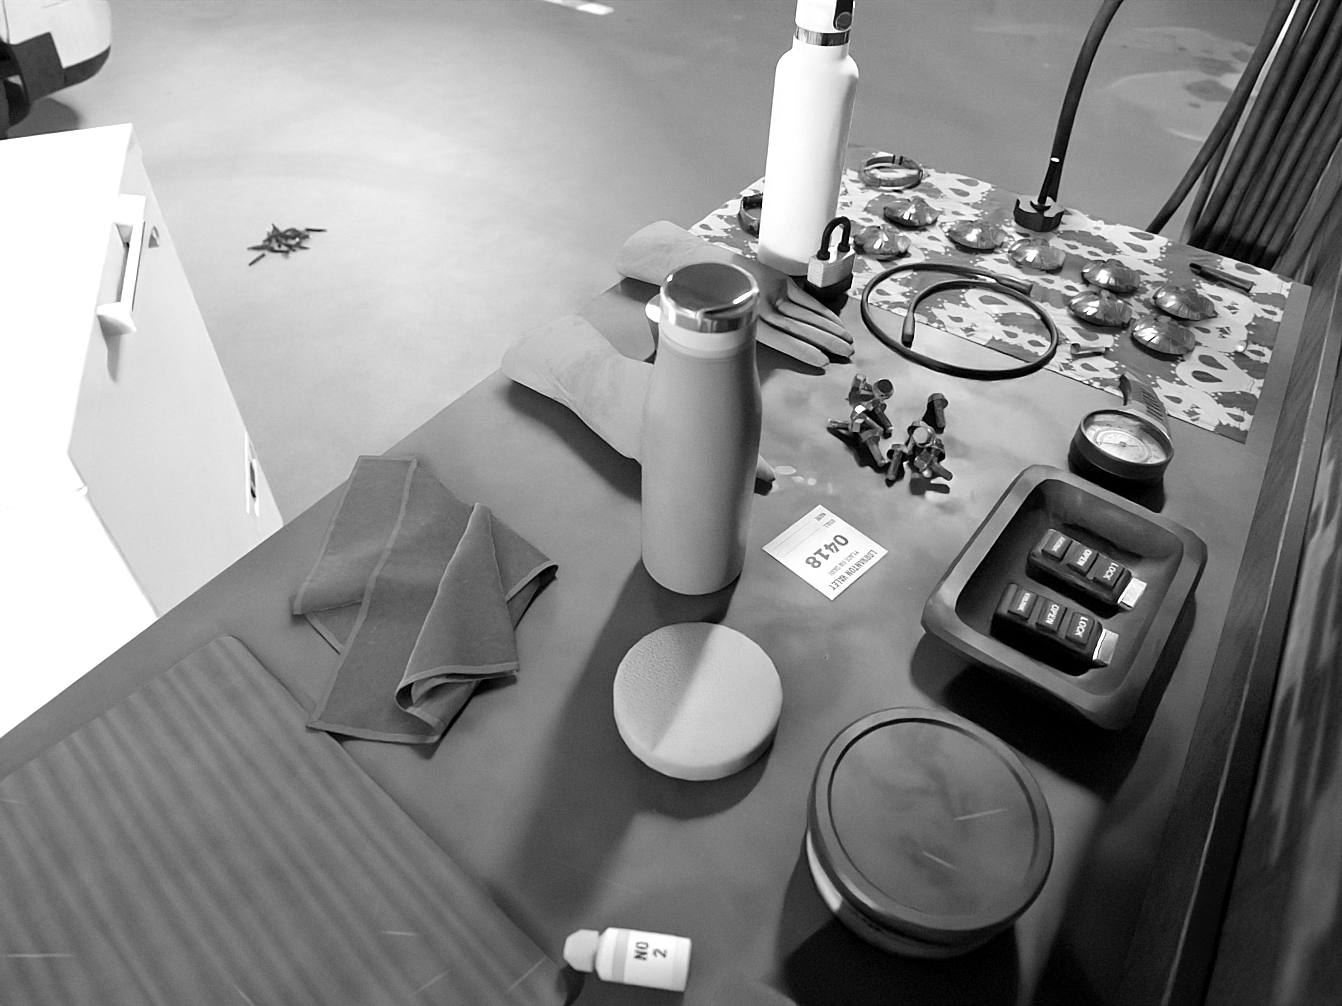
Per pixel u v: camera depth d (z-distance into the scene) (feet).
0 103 8.914
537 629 1.904
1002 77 12.405
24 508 2.545
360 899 1.483
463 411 2.404
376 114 10.806
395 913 1.470
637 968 1.371
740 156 10.235
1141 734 1.765
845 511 2.182
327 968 1.404
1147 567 2.034
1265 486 2.232
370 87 11.416
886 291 2.892
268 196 9.250
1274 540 1.865
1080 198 9.806
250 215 8.955
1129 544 2.076
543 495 2.189
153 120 10.574
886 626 1.939
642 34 13.135
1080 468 2.293
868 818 1.455
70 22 9.278
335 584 1.926
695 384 1.592
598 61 12.278
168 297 4.129
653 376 1.667
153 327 3.750
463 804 1.621
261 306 7.805
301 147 10.103
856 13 14.220
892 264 3.014
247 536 4.708
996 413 2.470
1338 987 0.884
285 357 7.291
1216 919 1.269
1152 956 1.332
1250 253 3.919
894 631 1.930
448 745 1.704
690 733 1.648
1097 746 1.744
